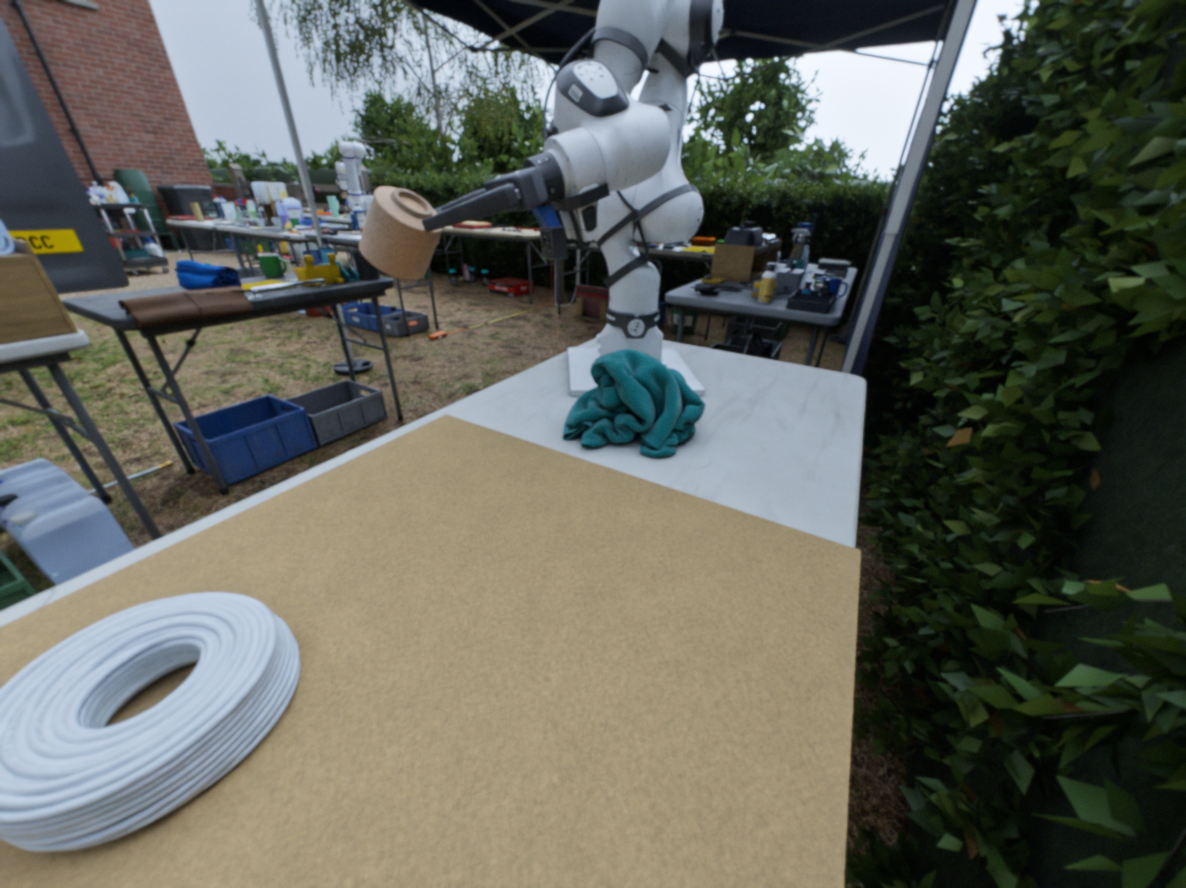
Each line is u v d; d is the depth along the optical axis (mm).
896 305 2495
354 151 5445
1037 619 649
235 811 296
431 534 541
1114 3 851
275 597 450
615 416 771
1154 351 561
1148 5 553
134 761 274
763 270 2608
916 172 1234
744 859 283
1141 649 343
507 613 443
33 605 435
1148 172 420
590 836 290
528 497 613
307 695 365
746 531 566
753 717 361
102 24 6827
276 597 450
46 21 6391
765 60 35609
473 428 787
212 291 1517
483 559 507
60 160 2359
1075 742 398
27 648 392
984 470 720
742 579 493
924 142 1202
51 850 264
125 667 336
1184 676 331
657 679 387
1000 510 645
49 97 6584
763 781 322
